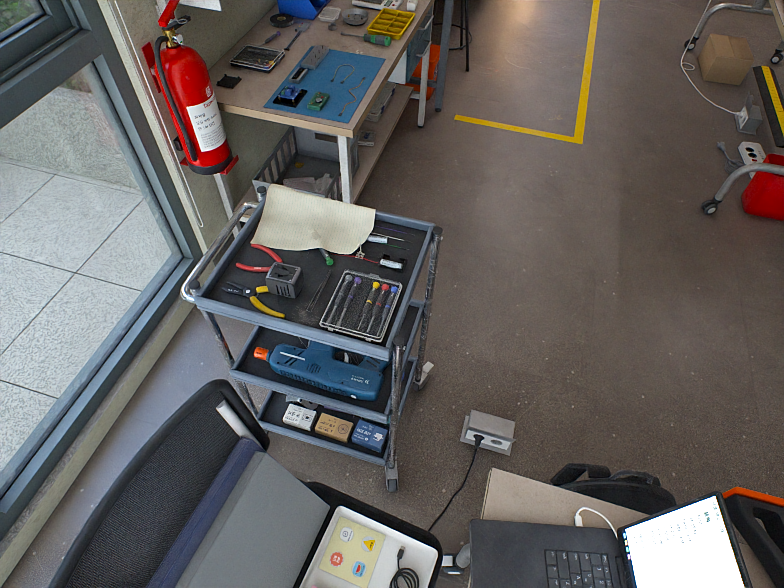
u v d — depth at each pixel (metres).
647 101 3.048
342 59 1.806
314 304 1.064
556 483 1.454
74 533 1.518
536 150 2.726
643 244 2.315
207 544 0.883
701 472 1.679
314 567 1.057
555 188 2.539
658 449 1.723
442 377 1.870
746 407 1.828
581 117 2.927
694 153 2.744
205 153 1.624
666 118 2.943
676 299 2.123
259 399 1.797
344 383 1.256
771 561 0.831
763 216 2.439
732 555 0.639
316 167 2.232
